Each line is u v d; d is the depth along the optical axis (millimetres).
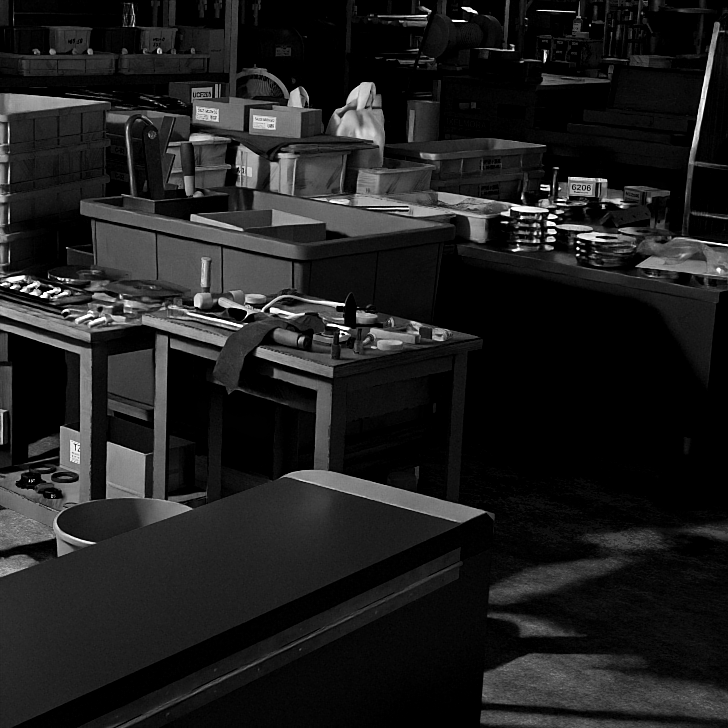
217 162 5170
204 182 5146
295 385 3377
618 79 8499
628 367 4655
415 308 4215
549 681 3462
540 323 4829
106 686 2192
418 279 4195
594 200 5832
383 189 5292
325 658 2609
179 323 3448
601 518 4511
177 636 2356
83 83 7568
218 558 2668
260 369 3328
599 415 5557
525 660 3561
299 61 9083
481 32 10103
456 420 3478
